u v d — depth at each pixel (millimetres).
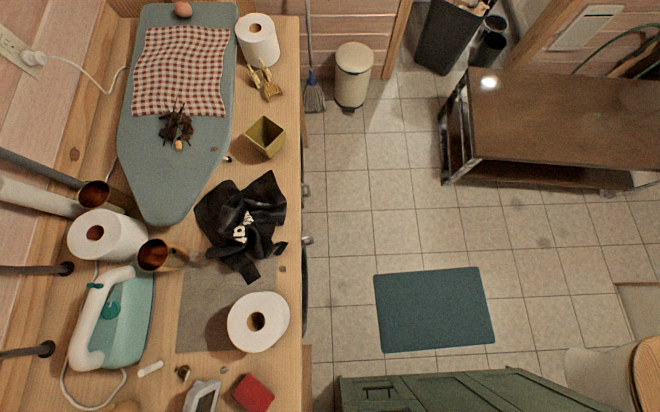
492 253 1637
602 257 1647
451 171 1614
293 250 702
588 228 1699
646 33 1727
